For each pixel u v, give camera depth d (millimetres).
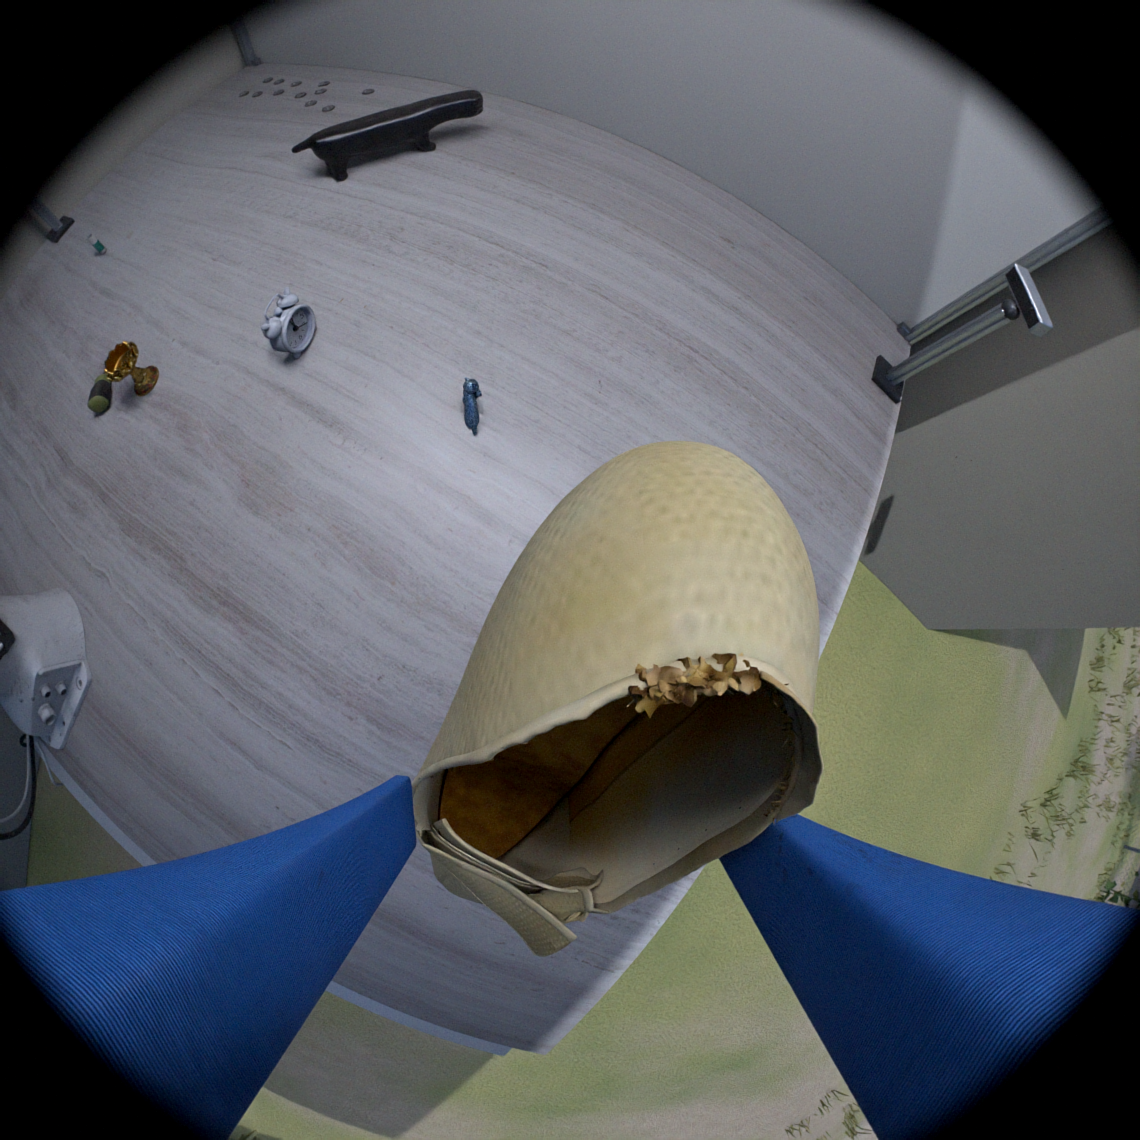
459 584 457
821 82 281
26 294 334
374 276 457
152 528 399
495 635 69
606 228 511
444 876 173
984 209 297
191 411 412
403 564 449
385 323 457
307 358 440
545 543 69
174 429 407
